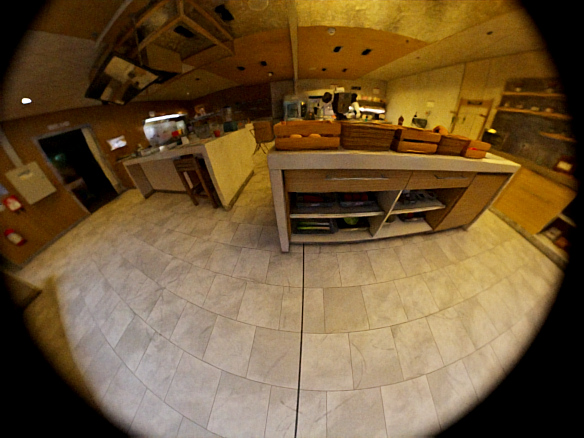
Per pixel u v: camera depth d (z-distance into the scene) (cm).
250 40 136.6
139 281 63.1
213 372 26.3
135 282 61.1
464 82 95.5
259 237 116.4
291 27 107.4
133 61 54.3
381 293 57.2
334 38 134.3
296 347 40.3
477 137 97.4
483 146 31.0
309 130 50.0
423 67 160.8
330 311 55.9
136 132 252.5
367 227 90.0
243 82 366.7
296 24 101.4
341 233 96.5
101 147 160.4
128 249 88.7
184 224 132.0
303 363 32.6
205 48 128.5
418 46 95.9
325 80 381.9
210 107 466.7
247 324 52.2
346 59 207.2
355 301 57.9
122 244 92.5
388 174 54.0
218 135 140.6
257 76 325.9
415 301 44.2
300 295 68.0
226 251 102.5
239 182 183.4
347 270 78.5
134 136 248.1
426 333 26.5
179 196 190.7
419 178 51.6
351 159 50.5
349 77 340.2
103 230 105.6
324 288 70.1
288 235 93.7
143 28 51.5
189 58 137.7
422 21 52.7
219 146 131.5
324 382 23.2
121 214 143.9
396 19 65.8
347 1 61.5
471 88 86.8
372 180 57.3
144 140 283.2
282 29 117.1
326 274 79.0
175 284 69.4
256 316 56.8
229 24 93.1
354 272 75.9
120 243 93.1
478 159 35.9
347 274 75.8
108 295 42.5
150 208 161.0
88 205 159.9
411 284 54.4
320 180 61.6
